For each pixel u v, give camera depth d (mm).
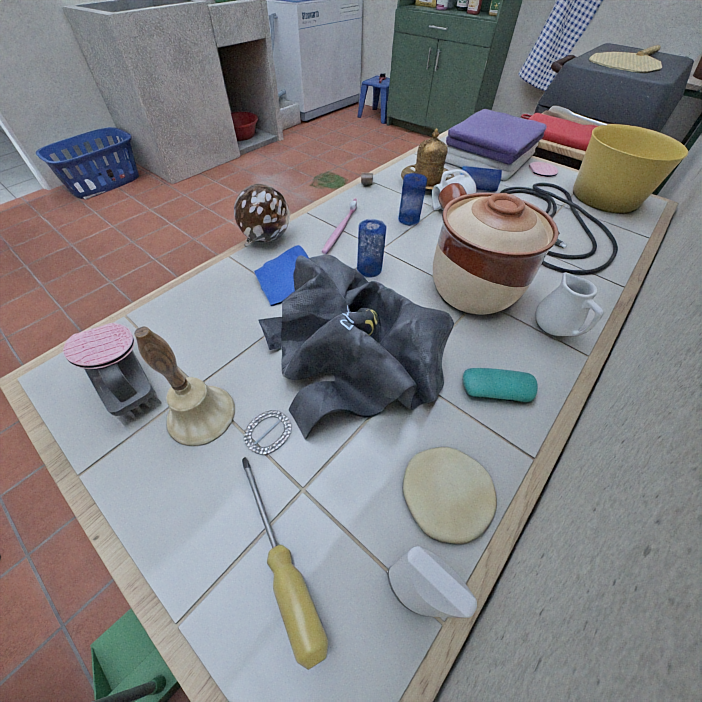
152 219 2075
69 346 387
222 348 486
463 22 2217
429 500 351
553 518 305
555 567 242
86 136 2281
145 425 414
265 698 266
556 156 1152
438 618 301
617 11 1954
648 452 224
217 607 303
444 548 333
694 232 481
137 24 1756
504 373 436
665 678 114
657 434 228
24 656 833
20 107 1995
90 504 357
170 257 1842
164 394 439
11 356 1422
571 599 198
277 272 561
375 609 303
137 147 2365
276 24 2631
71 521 1032
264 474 377
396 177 810
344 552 331
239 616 299
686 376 241
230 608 302
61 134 2207
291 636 270
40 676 811
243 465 378
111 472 376
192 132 2262
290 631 272
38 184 2363
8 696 786
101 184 2347
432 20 2323
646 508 188
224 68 2713
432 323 410
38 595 914
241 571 320
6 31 1793
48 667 822
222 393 428
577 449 367
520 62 2407
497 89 2600
